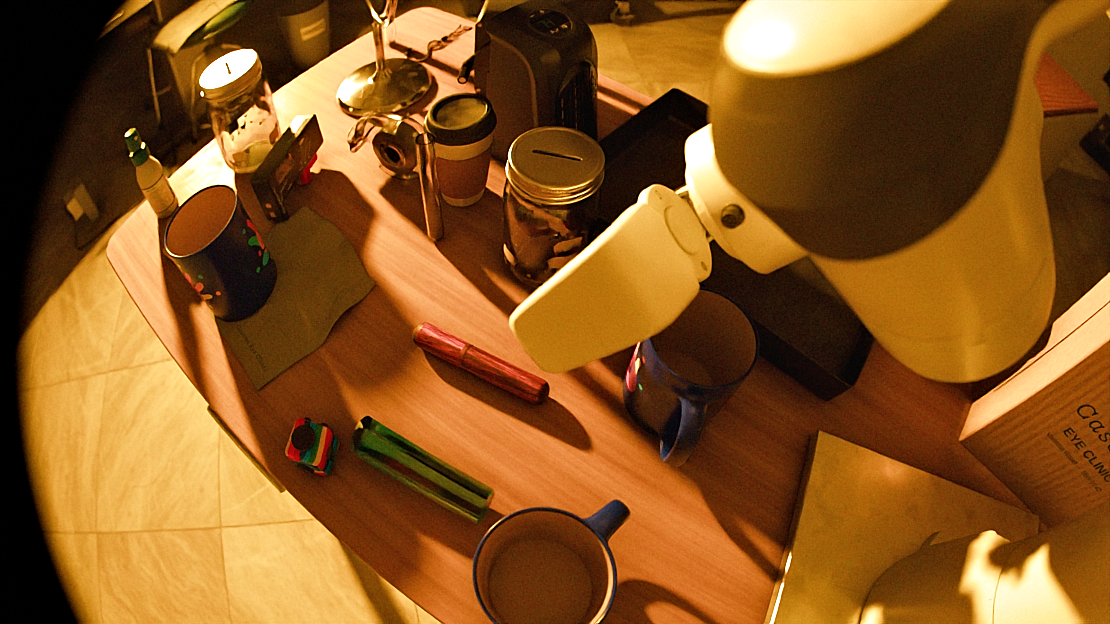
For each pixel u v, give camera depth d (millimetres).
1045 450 428
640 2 2241
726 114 140
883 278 155
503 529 314
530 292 492
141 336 1068
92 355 993
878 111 108
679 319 439
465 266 492
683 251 315
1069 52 2898
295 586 926
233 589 878
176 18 949
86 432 899
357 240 483
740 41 132
